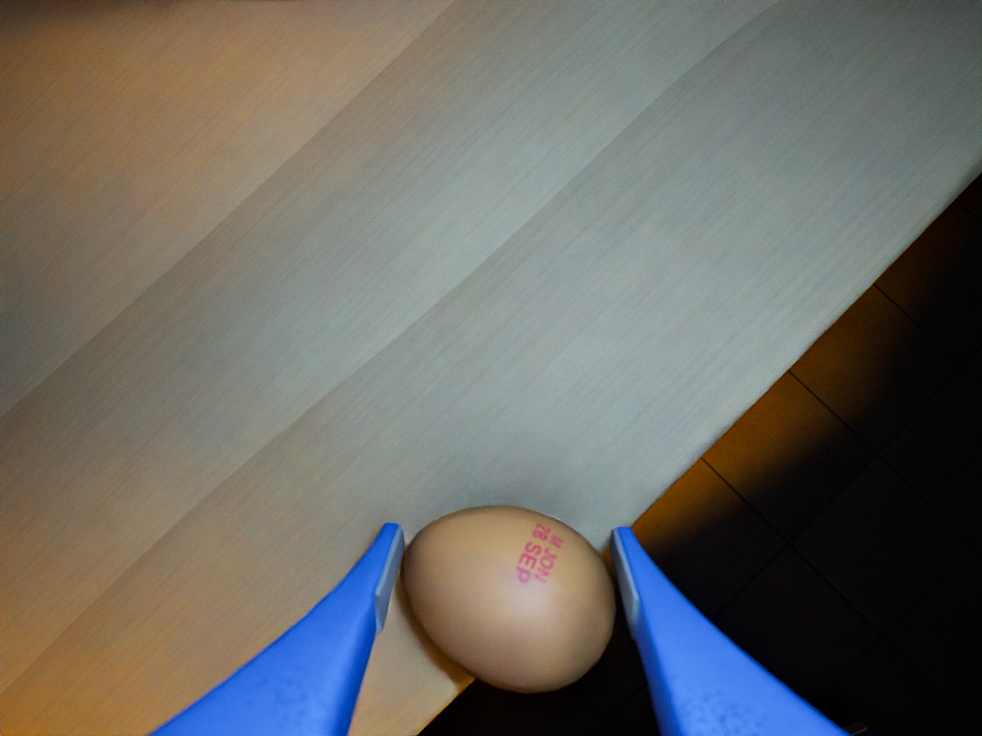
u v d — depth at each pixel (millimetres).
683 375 167
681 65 175
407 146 180
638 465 166
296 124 184
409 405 173
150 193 187
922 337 921
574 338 170
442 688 165
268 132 185
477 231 176
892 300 930
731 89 173
